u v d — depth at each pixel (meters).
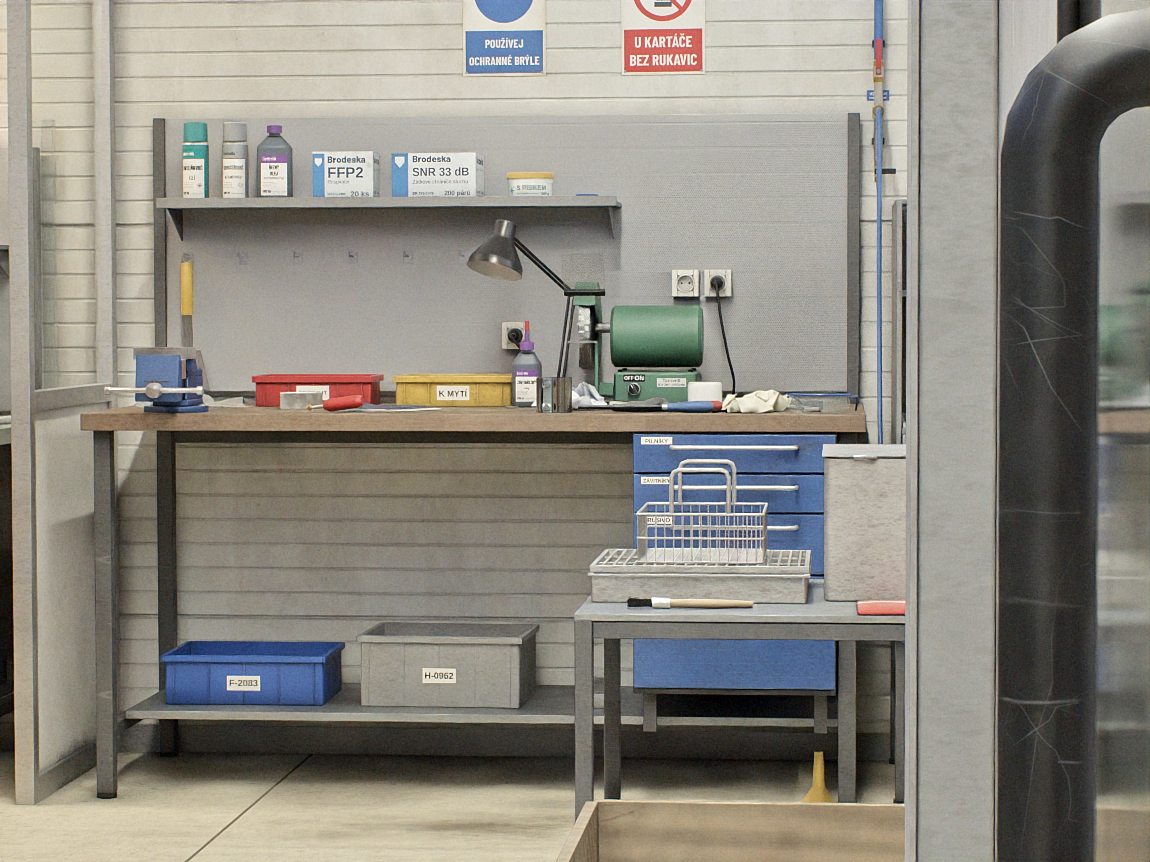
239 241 7.275
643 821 4.687
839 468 4.979
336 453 7.320
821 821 4.659
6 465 7.236
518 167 7.200
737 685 6.509
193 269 7.289
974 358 1.459
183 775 7.027
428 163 7.060
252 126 7.258
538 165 7.237
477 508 7.293
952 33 1.453
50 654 6.791
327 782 6.920
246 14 7.288
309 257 7.272
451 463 7.293
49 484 6.779
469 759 7.264
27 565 6.588
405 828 6.311
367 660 6.865
